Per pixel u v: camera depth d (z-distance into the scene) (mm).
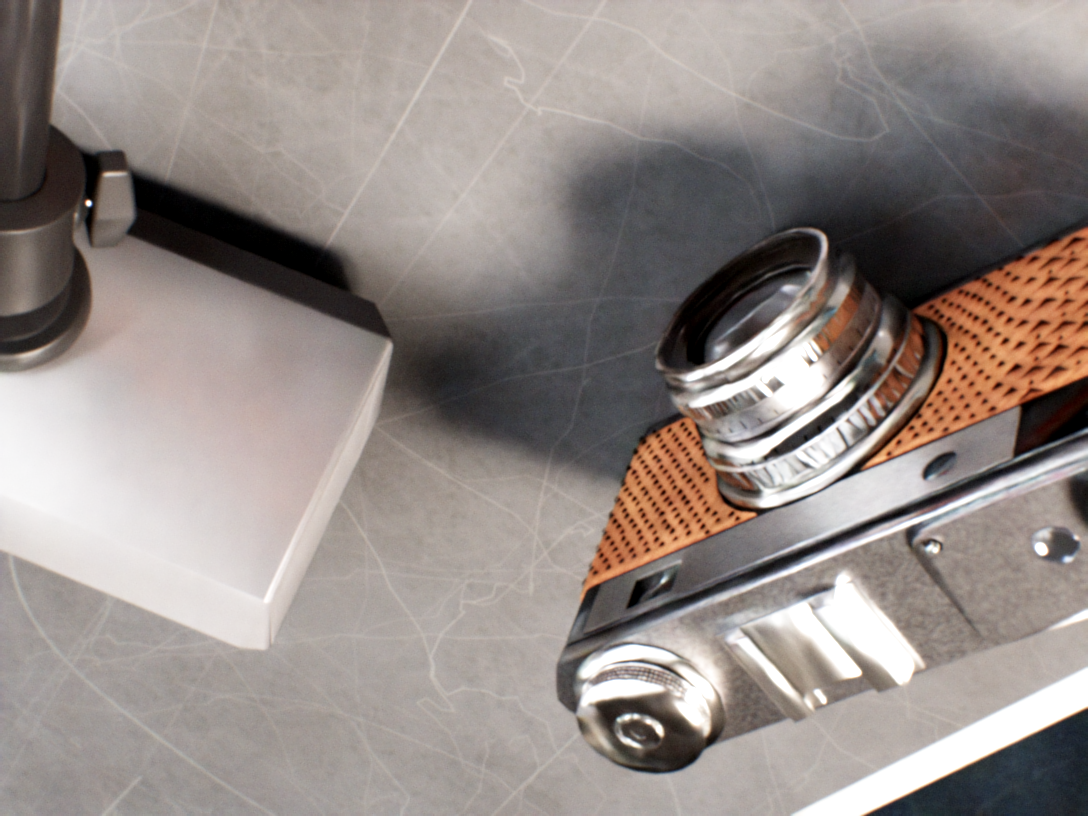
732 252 381
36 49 317
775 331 337
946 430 330
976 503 312
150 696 514
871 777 465
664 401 408
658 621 349
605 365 406
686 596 349
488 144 381
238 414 384
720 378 342
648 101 366
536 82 370
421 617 468
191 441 380
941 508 316
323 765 512
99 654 510
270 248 412
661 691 348
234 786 528
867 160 361
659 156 372
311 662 489
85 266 382
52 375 382
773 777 468
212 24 381
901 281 374
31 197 346
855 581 329
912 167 359
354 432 390
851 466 341
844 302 340
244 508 377
